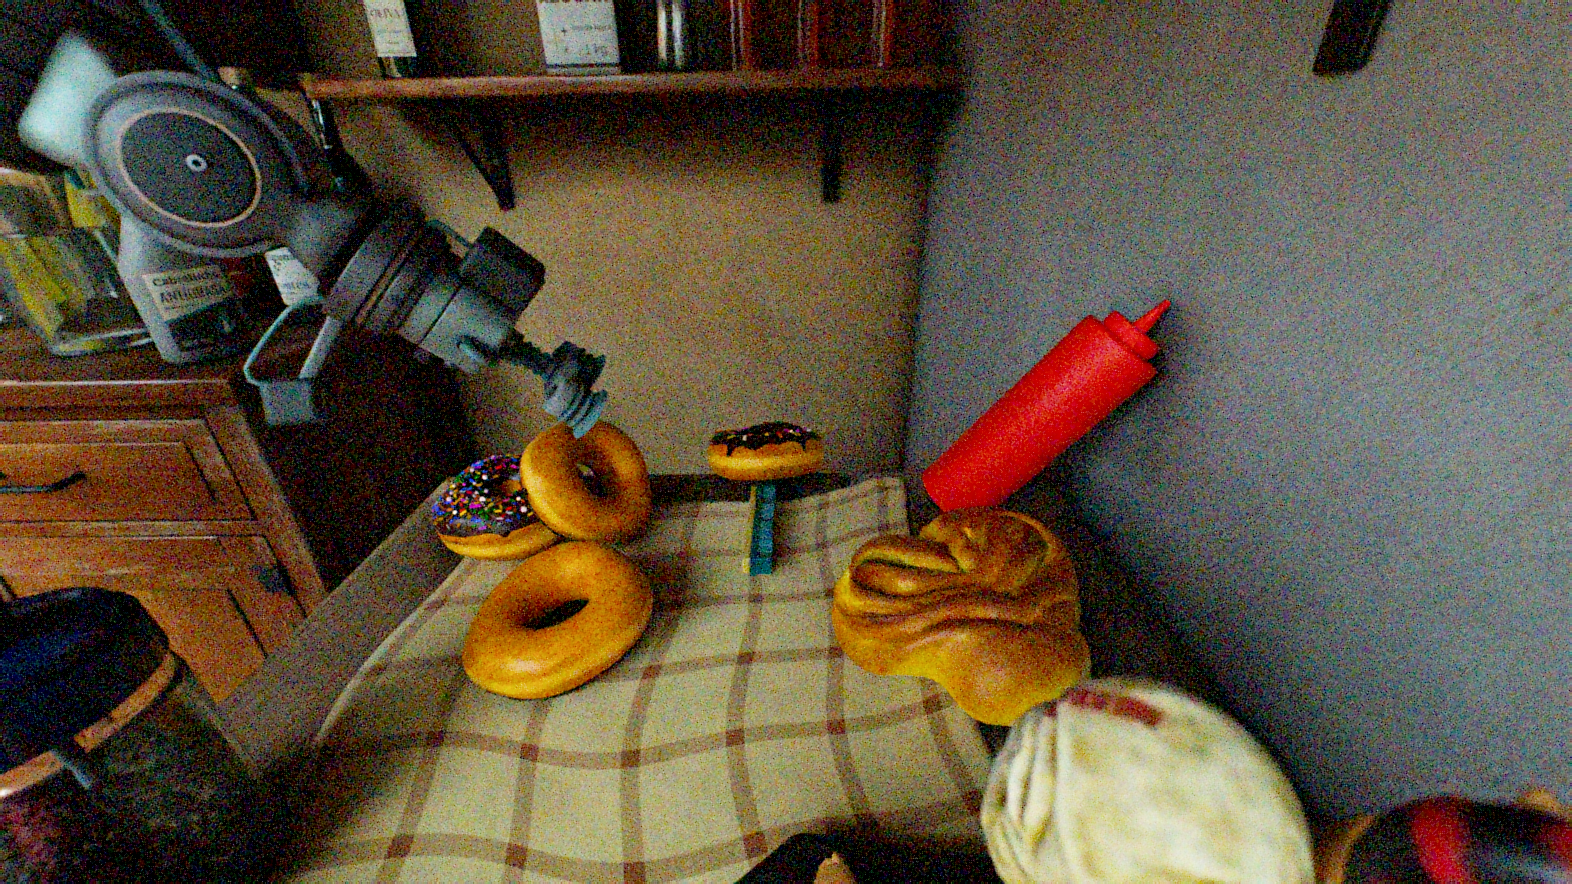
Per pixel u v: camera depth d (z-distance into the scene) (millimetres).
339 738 293
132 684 190
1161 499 374
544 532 408
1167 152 364
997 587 320
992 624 295
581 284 1054
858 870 214
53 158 229
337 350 814
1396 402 229
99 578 818
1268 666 292
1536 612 187
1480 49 200
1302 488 271
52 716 172
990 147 677
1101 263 442
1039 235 549
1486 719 200
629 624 314
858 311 1072
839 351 1107
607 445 427
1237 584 311
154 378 657
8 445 711
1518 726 192
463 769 277
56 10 213
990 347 684
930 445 978
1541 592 185
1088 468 464
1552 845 52
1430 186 216
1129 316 406
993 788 97
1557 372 181
